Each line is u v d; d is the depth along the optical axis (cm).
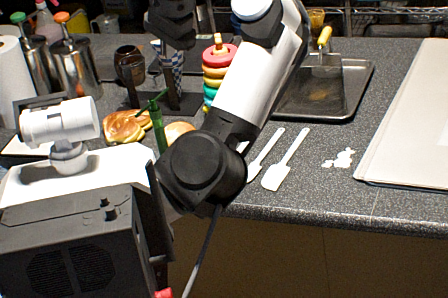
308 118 200.7
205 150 119.2
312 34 231.5
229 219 182.9
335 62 209.2
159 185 124.9
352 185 176.1
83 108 121.2
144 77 233.0
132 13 445.5
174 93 212.2
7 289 111.4
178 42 156.4
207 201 122.5
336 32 379.0
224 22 425.5
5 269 110.0
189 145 120.0
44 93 230.8
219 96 126.3
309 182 179.4
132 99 217.7
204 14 430.4
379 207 168.2
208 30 420.0
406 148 181.8
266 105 126.2
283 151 191.6
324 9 360.2
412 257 170.6
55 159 124.6
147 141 205.1
